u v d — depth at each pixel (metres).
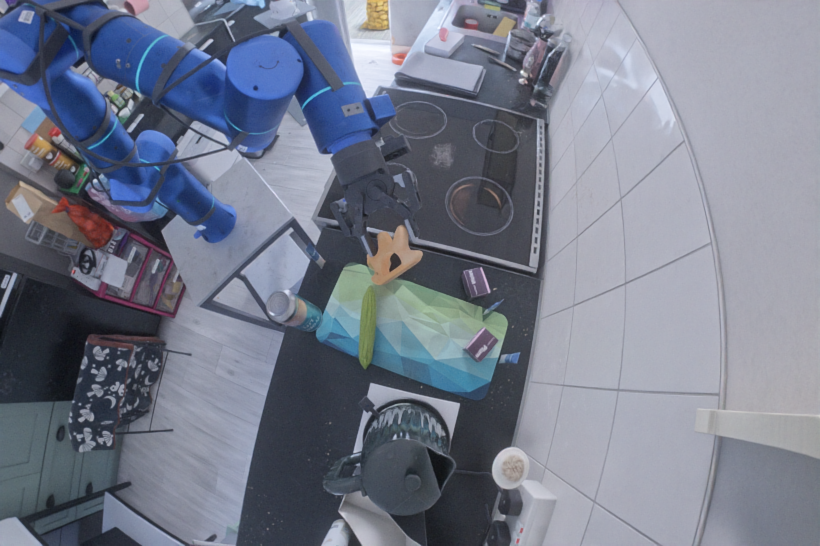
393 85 0.902
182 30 1.151
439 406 0.594
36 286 0.647
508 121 0.835
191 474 1.245
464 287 0.679
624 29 0.373
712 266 0.199
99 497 0.908
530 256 0.685
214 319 1.544
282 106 0.317
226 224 0.844
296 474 0.544
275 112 0.322
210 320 1.541
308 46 0.285
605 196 0.447
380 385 0.612
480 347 0.598
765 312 0.137
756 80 0.138
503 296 0.676
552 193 0.741
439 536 0.506
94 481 0.962
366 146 0.361
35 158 0.632
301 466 0.550
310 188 1.819
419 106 0.846
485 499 0.534
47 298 0.703
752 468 0.110
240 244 0.852
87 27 0.166
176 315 1.542
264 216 0.883
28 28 0.126
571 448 0.363
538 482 0.411
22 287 0.588
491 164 0.775
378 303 0.664
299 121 2.005
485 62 0.966
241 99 0.273
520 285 0.685
